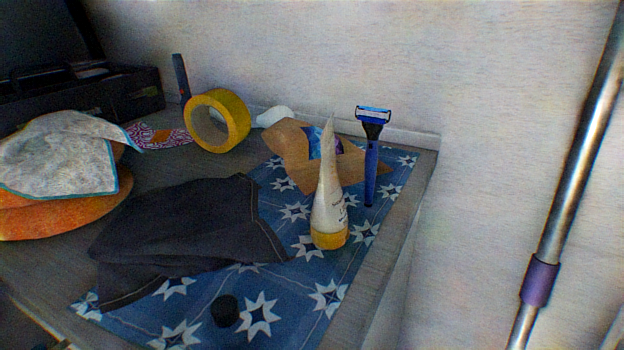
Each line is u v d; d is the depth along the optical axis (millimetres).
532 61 468
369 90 606
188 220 395
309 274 337
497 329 728
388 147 599
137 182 511
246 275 326
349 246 373
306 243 377
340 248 370
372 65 581
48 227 387
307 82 662
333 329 284
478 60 499
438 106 560
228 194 445
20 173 372
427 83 551
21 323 970
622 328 505
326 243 363
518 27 457
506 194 576
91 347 276
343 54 598
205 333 281
